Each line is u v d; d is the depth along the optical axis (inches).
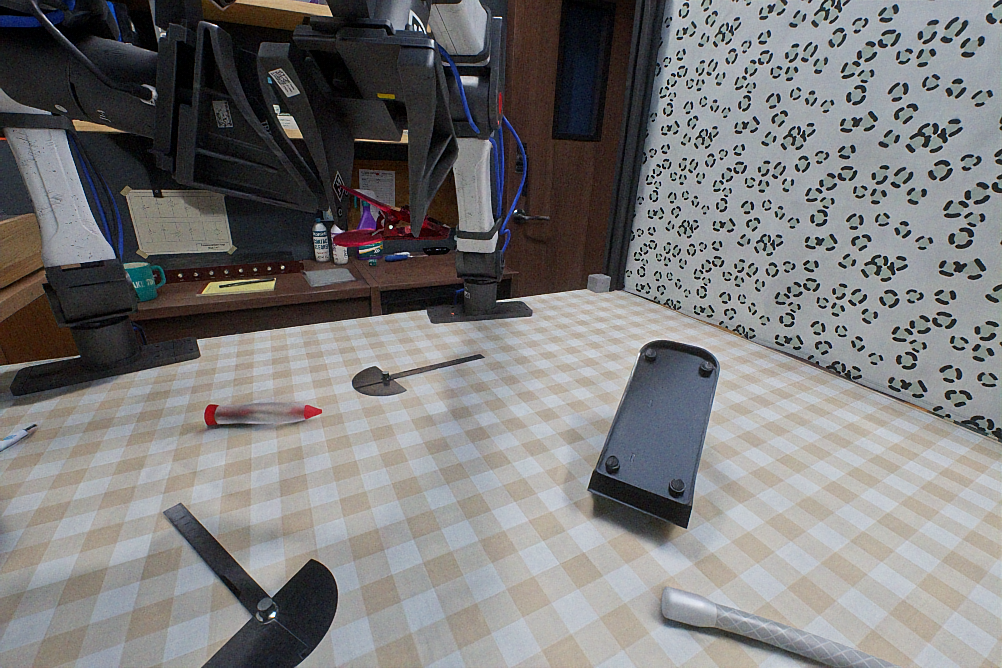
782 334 27.89
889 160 21.68
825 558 13.09
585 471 16.51
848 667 9.78
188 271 51.95
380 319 30.69
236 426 18.28
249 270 55.09
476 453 17.28
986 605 11.68
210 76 10.59
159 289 49.24
